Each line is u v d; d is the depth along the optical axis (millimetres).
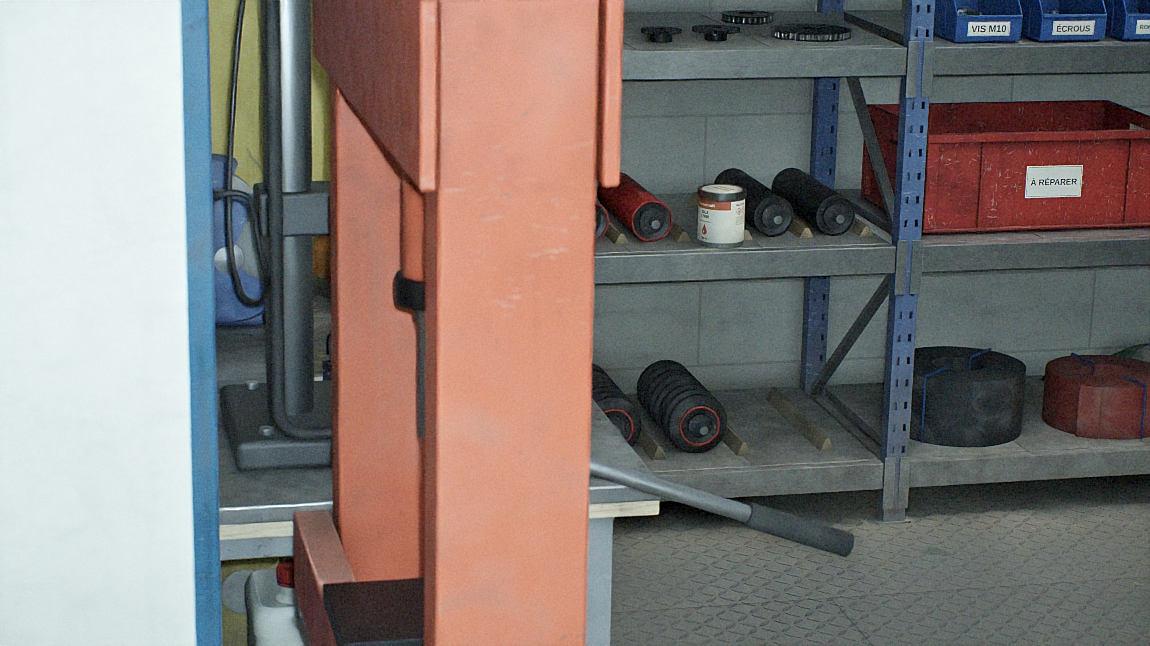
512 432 1774
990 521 5104
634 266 4794
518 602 1811
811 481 5009
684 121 5369
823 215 4982
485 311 1745
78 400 1550
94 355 1545
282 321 2444
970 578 4765
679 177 5401
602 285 5427
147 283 1541
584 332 1766
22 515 1562
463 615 1804
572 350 1768
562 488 1795
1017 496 5270
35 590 1577
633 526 5028
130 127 1512
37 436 1551
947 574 4784
